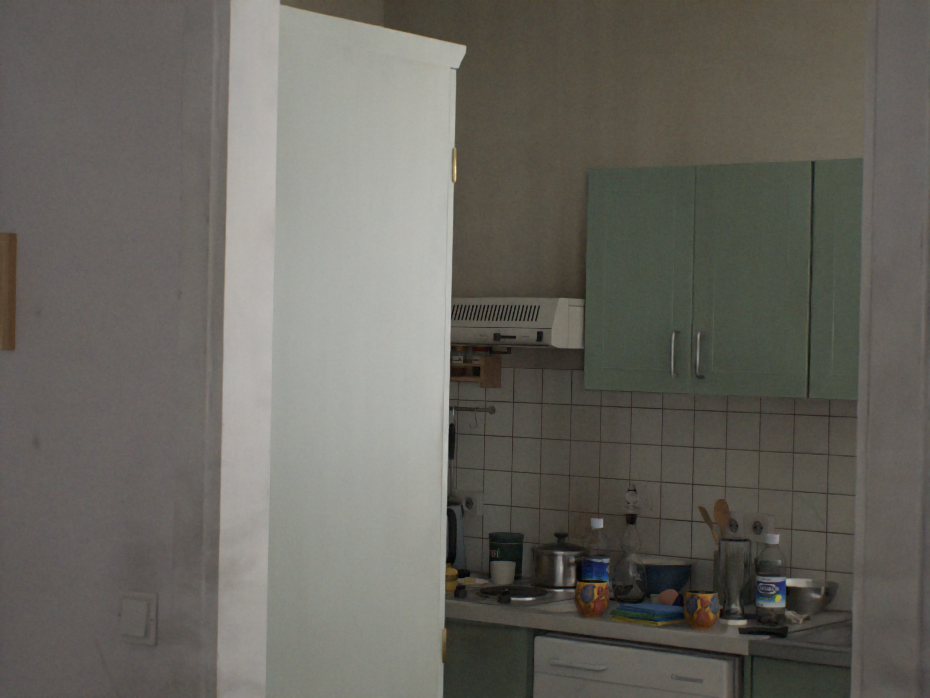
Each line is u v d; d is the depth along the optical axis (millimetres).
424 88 3342
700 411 5268
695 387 4908
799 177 4738
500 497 5664
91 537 3065
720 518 5173
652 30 5376
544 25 5593
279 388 3065
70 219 3099
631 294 5023
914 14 2227
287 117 3066
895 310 2239
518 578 5548
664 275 4965
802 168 4734
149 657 2986
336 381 3174
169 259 2965
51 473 3122
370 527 3252
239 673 2934
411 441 3334
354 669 3226
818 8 5074
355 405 3214
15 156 3179
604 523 5450
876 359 2253
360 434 3226
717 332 4871
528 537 5604
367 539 3246
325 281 3147
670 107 5340
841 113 5033
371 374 3245
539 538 5581
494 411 5676
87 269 3074
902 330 2234
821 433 5053
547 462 5566
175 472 2932
